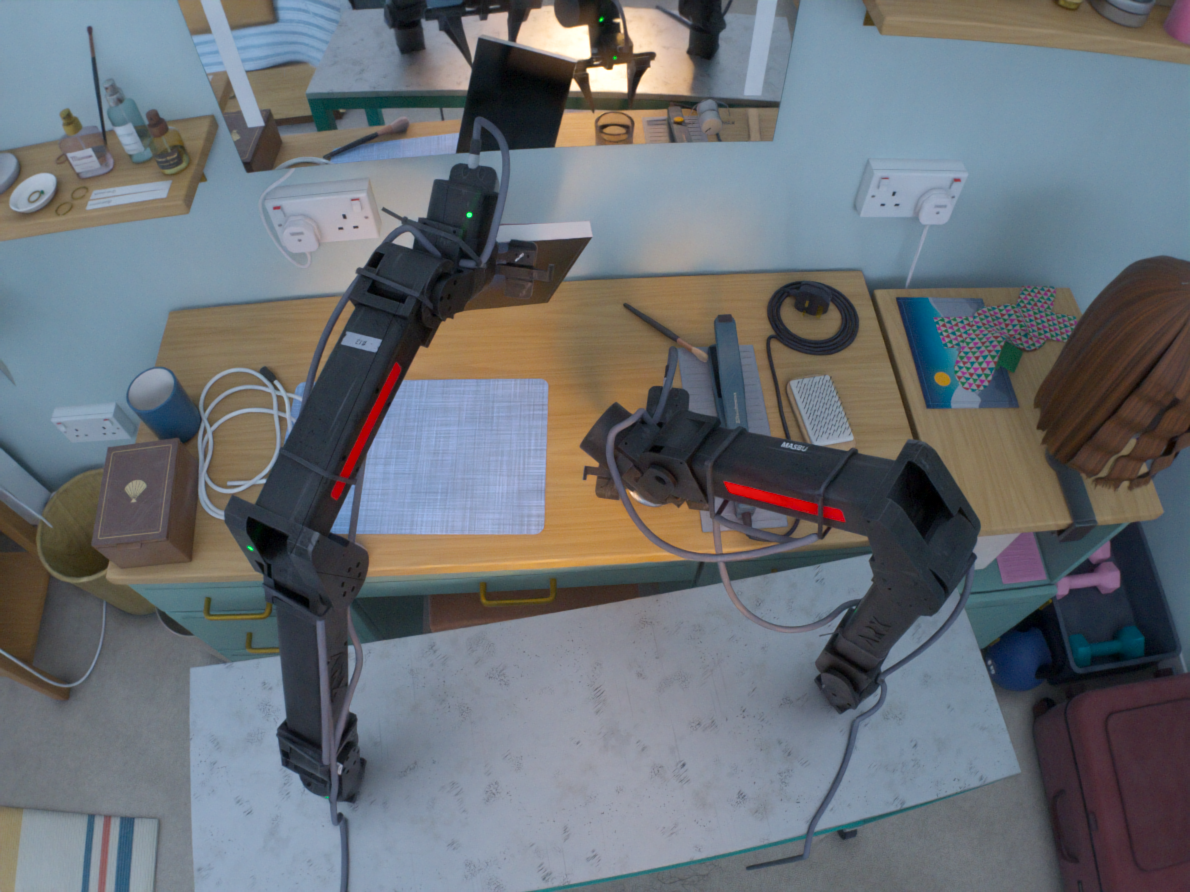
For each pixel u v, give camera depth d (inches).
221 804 34.84
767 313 48.94
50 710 65.63
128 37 33.50
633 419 31.56
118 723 65.36
